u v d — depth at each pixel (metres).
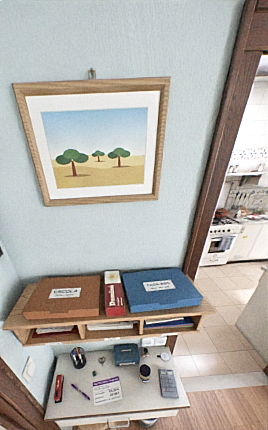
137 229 0.604
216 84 0.405
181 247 0.658
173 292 0.564
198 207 0.557
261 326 1.737
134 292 0.573
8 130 0.429
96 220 0.576
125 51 0.367
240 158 2.280
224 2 0.338
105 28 0.347
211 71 0.392
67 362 0.987
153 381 0.881
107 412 0.781
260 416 1.370
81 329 0.604
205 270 3.175
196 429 1.322
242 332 2.000
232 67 0.379
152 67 0.382
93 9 0.333
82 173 0.487
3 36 0.345
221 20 0.351
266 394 1.494
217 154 0.476
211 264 3.221
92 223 0.581
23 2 0.324
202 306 0.557
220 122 0.432
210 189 0.529
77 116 0.416
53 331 0.660
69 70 0.377
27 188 0.507
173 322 0.663
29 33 0.345
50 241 0.610
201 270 3.182
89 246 0.631
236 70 0.381
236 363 1.728
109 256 0.661
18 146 0.449
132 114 0.420
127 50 0.366
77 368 0.947
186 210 0.575
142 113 0.420
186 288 0.579
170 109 0.425
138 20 0.344
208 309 0.545
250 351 1.827
